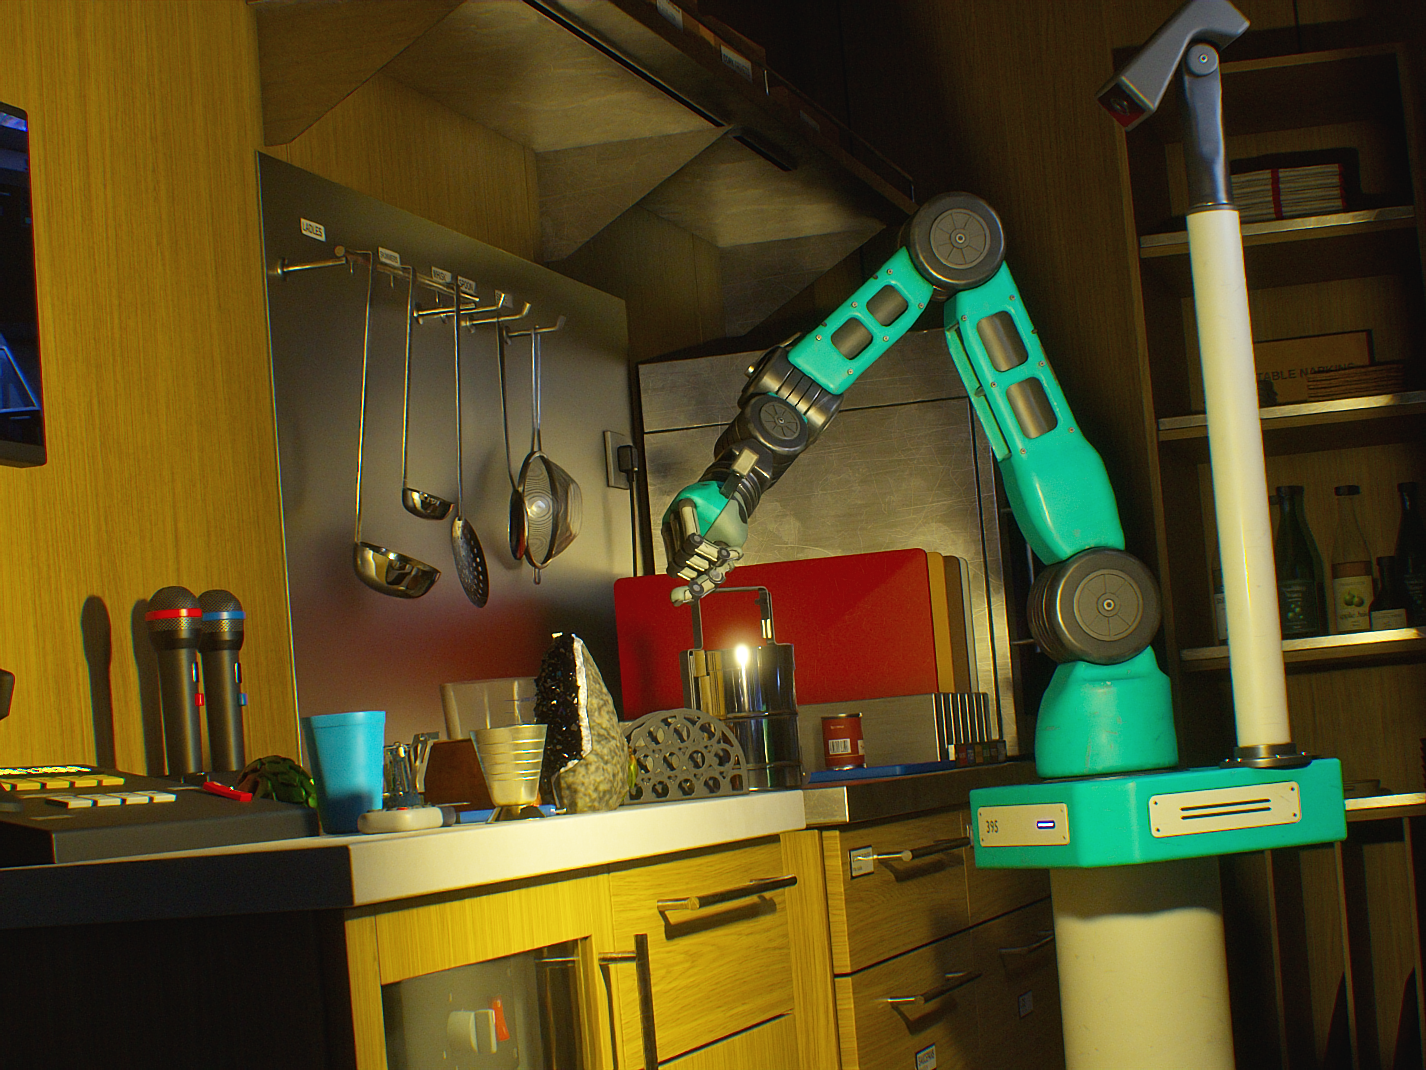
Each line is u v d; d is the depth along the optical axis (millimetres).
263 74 3597
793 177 4959
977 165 6202
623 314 4934
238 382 3456
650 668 4483
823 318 6268
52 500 2991
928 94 6235
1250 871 5978
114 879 2074
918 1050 3638
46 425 2994
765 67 4487
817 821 3335
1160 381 5605
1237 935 5948
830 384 3141
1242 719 3038
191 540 3294
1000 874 4254
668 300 5213
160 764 3164
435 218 4138
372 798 2666
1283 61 5427
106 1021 2093
